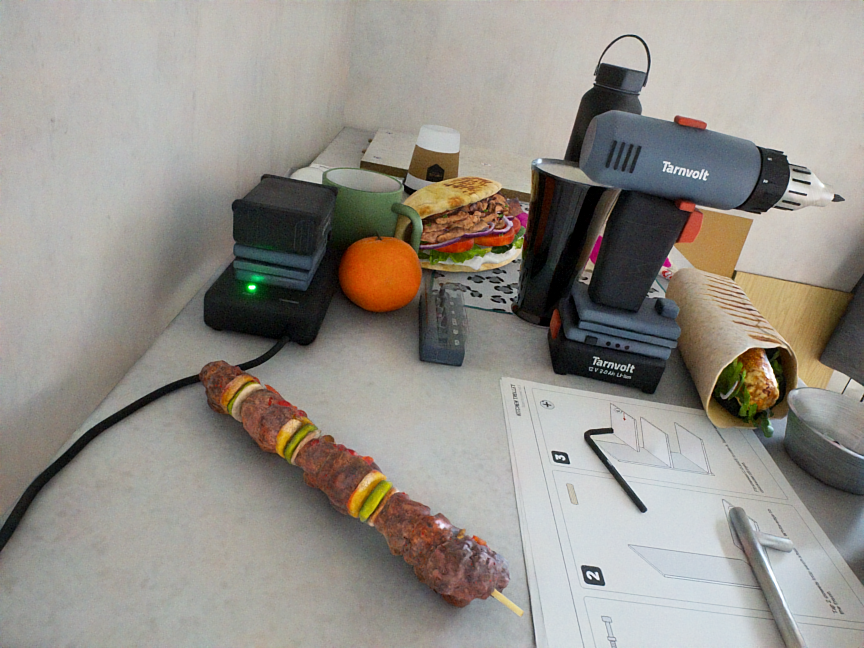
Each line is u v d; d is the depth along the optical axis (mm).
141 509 301
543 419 436
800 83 1365
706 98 1388
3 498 336
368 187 621
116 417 350
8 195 296
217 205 623
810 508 405
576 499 367
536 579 308
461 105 1412
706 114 1405
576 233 518
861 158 1442
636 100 827
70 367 385
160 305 518
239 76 617
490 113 1419
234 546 293
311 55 947
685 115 1408
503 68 1371
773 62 1346
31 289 329
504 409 440
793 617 305
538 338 553
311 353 459
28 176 309
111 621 248
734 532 367
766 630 305
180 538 291
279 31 736
